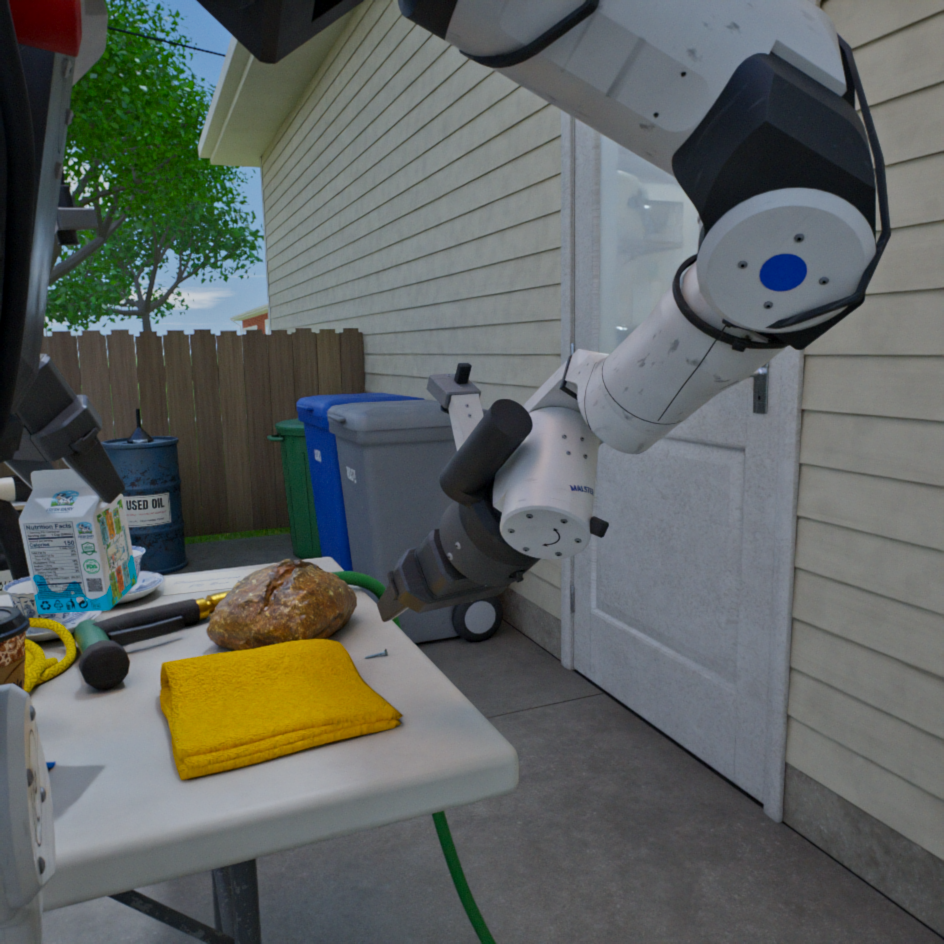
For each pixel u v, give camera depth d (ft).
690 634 6.878
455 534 2.139
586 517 1.822
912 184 4.620
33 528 2.095
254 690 2.559
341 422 9.374
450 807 2.236
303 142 19.727
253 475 15.442
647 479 7.291
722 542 6.401
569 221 8.114
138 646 3.154
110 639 3.039
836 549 5.335
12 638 2.322
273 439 13.327
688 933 4.873
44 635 3.144
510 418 1.867
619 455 7.690
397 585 2.348
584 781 6.591
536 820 6.062
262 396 15.302
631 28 1.076
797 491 5.592
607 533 8.001
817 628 5.558
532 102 8.727
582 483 1.856
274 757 2.271
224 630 3.030
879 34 4.724
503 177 9.551
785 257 1.188
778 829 5.894
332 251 17.712
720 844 5.731
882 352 4.873
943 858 4.753
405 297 13.295
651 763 6.853
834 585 5.387
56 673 2.864
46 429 1.946
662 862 5.544
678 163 1.199
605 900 5.176
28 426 1.933
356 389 15.992
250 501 15.488
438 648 9.561
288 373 15.432
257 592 3.045
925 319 4.608
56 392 1.983
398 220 13.364
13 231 0.613
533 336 9.145
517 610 10.125
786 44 1.092
